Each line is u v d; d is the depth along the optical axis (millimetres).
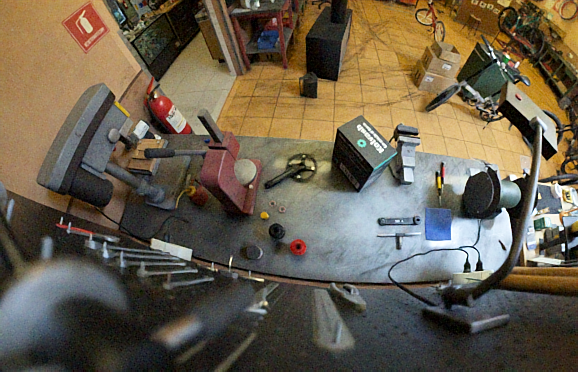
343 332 152
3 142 240
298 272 725
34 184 390
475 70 1791
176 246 609
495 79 1659
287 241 778
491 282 131
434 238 731
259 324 159
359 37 2886
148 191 738
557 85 2225
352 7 3545
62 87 464
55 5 278
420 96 2251
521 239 126
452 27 3340
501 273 125
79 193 396
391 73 2446
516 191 553
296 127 2108
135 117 982
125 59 789
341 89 2322
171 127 1196
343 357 104
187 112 2344
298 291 383
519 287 136
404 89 2306
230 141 625
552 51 2089
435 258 697
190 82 2623
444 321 148
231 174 659
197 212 845
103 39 599
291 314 209
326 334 146
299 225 802
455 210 772
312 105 2228
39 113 381
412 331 146
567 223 268
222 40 2023
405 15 3436
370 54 2650
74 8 370
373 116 2125
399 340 128
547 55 2501
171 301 156
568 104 1994
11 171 283
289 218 816
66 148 325
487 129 2007
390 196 827
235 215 832
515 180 620
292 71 2516
